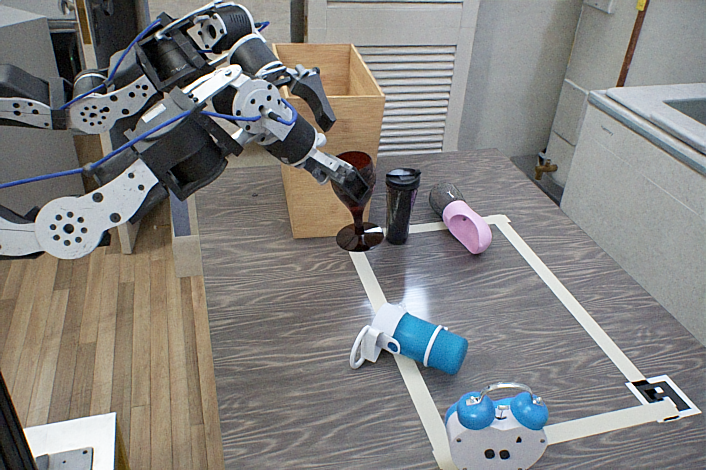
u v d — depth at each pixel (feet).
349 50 4.403
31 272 7.674
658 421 2.905
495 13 7.012
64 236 1.885
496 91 7.584
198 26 5.776
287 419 2.801
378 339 3.098
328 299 3.533
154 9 5.586
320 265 3.805
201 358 6.595
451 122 6.924
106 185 1.906
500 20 7.077
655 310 3.608
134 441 5.672
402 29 6.215
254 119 2.040
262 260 3.817
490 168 5.057
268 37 6.008
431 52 6.425
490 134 7.913
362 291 3.612
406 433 2.771
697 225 4.553
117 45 7.763
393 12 6.101
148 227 8.658
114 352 6.602
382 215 4.344
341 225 4.033
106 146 7.185
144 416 5.915
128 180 1.924
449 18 6.253
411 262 3.883
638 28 5.773
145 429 5.790
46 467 3.622
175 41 2.712
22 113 2.674
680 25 5.783
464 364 3.154
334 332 3.304
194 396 6.154
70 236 1.890
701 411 2.973
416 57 6.436
